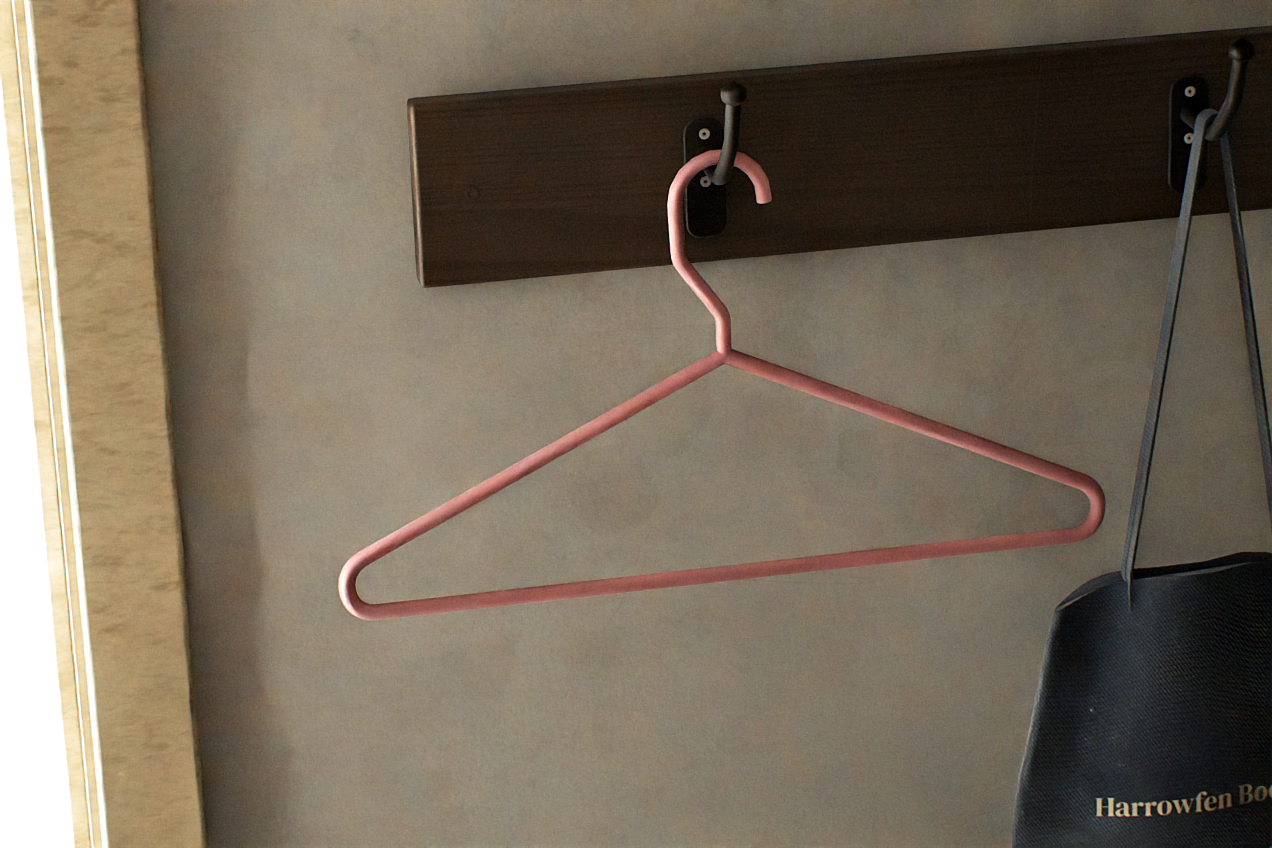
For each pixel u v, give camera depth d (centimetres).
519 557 176.8
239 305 169.8
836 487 179.1
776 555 179.6
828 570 180.5
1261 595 179.1
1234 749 181.1
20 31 163.6
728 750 182.5
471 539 176.0
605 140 168.8
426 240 168.6
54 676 346.8
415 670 177.6
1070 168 174.1
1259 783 182.1
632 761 181.6
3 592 343.0
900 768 184.9
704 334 175.0
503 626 177.8
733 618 180.2
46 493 174.7
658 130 169.2
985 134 172.6
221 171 167.5
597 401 175.0
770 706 182.2
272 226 168.9
